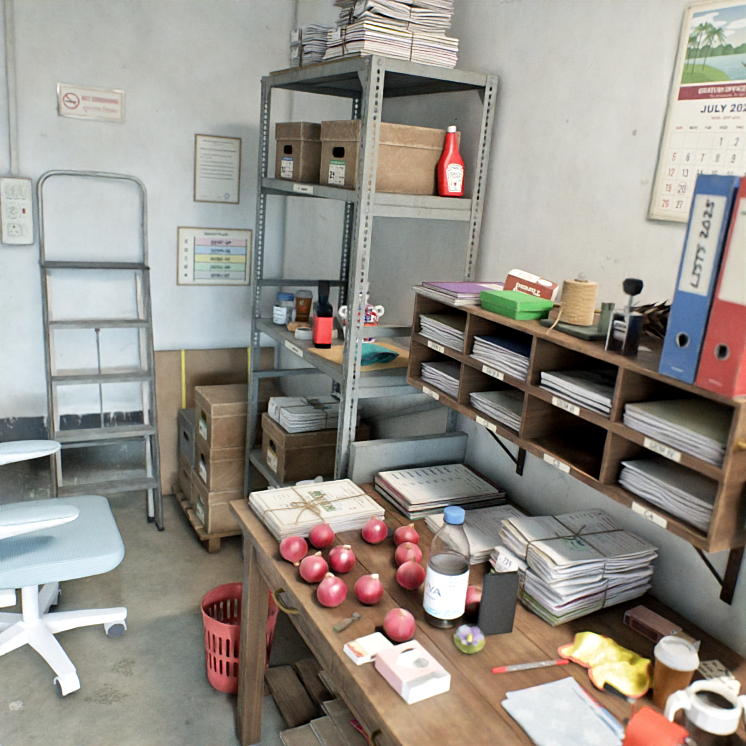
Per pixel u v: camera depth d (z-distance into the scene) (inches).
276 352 157.33
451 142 89.78
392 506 84.02
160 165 136.52
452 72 83.94
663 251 68.08
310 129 99.28
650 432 54.55
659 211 68.02
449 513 59.79
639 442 54.88
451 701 53.63
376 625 61.81
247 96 140.35
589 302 64.59
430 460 93.31
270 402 116.41
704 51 63.08
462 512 60.12
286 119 144.93
